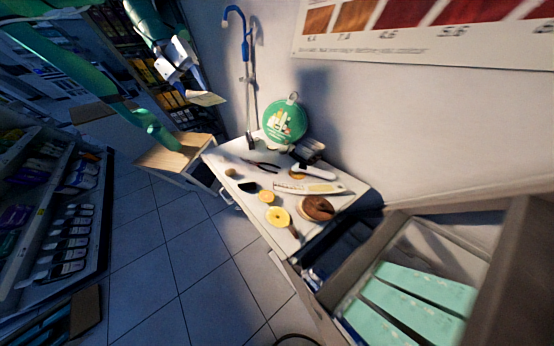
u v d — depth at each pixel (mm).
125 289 835
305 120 461
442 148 263
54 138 1400
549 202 183
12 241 702
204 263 901
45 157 1281
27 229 759
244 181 487
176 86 384
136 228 1109
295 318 700
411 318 180
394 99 273
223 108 1119
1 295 565
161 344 672
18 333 673
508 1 148
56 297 828
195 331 694
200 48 776
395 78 253
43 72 2800
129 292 823
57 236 984
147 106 3298
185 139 888
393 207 399
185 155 763
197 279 844
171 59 326
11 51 3297
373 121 326
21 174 926
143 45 713
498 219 257
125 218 1181
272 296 765
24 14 316
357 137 382
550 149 183
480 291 136
